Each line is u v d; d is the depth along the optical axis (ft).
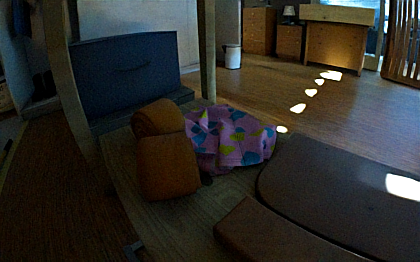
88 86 1.344
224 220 0.517
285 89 4.038
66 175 1.366
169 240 0.508
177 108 1.139
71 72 0.909
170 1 4.523
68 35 3.994
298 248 0.364
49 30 0.724
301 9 5.671
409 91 3.319
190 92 2.194
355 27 4.616
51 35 0.743
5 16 1.748
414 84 3.537
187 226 0.584
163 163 0.639
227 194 0.766
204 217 0.635
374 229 0.349
